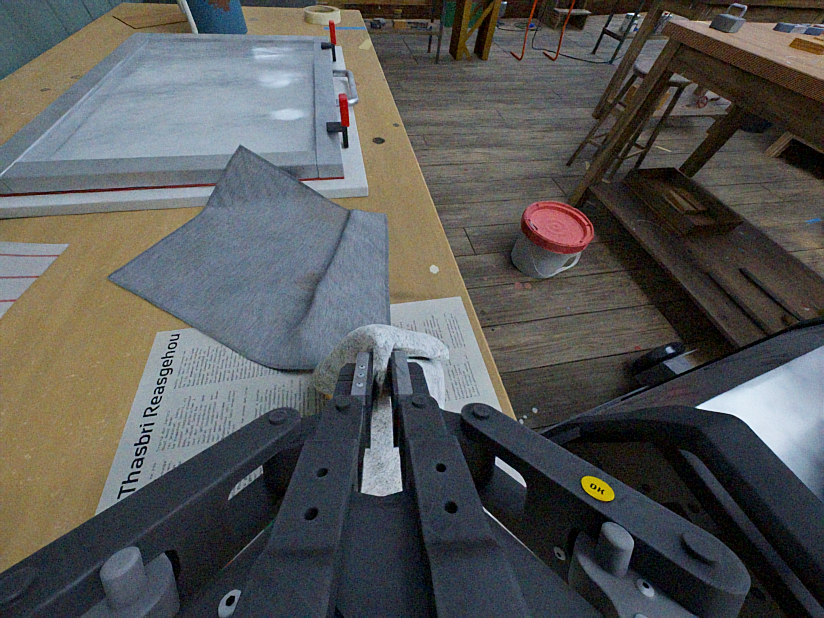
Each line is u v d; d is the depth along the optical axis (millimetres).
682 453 311
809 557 214
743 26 1219
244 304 292
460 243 1625
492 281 1476
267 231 355
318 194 386
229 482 67
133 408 231
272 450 77
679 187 1715
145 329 272
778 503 230
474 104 2732
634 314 1404
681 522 57
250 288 304
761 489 236
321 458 65
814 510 225
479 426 83
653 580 53
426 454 66
